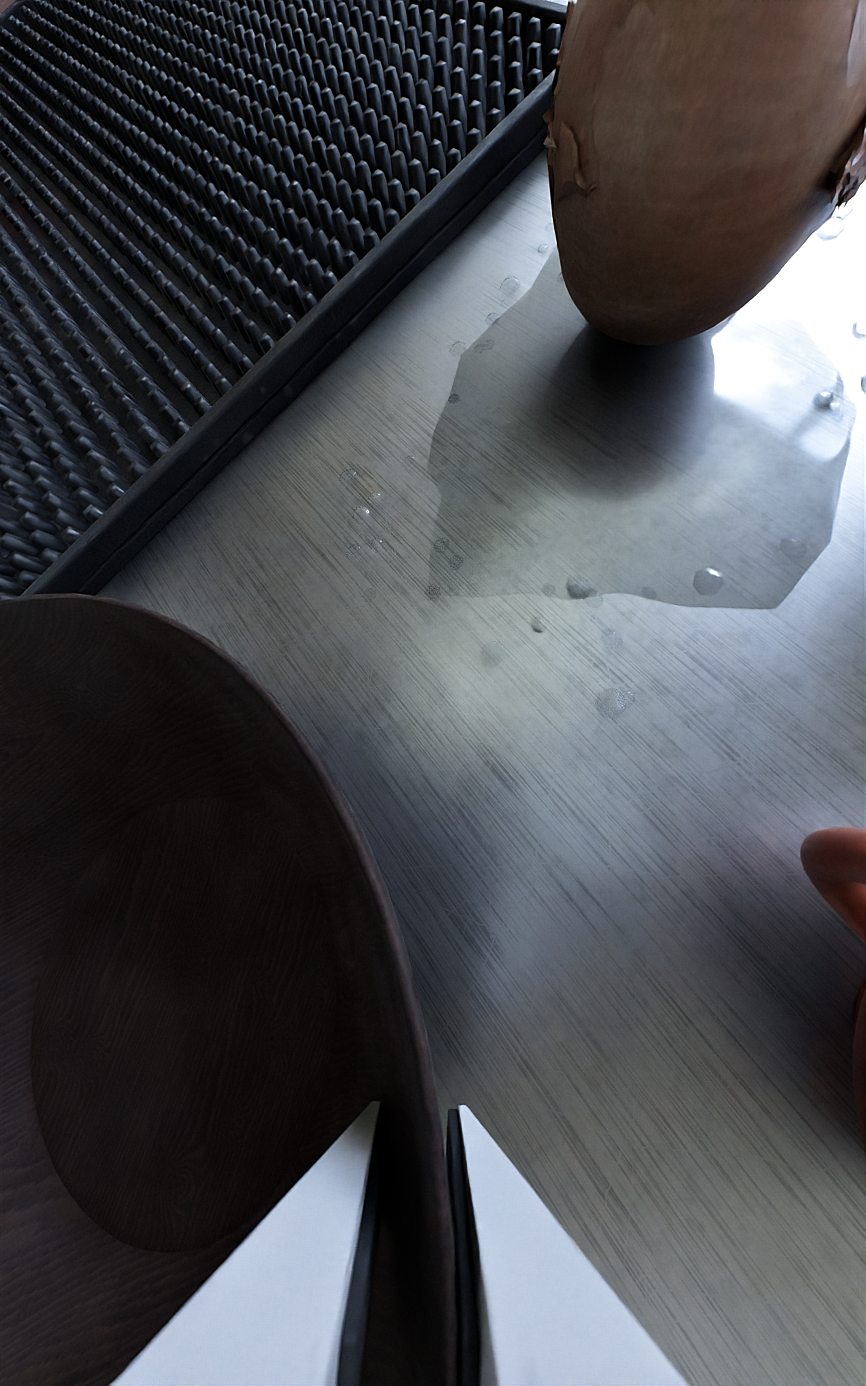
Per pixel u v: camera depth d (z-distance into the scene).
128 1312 0.082
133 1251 0.088
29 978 0.107
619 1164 0.076
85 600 0.070
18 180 0.218
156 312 0.154
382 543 0.120
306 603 0.121
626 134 0.070
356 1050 0.081
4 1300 0.083
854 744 0.085
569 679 0.100
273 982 0.095
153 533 0.139
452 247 0.145
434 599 0.112
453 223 0.142
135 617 0.069
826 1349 0.066
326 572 0.123
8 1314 0.082
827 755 0.085
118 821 0.113
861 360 0.104
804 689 0.089
